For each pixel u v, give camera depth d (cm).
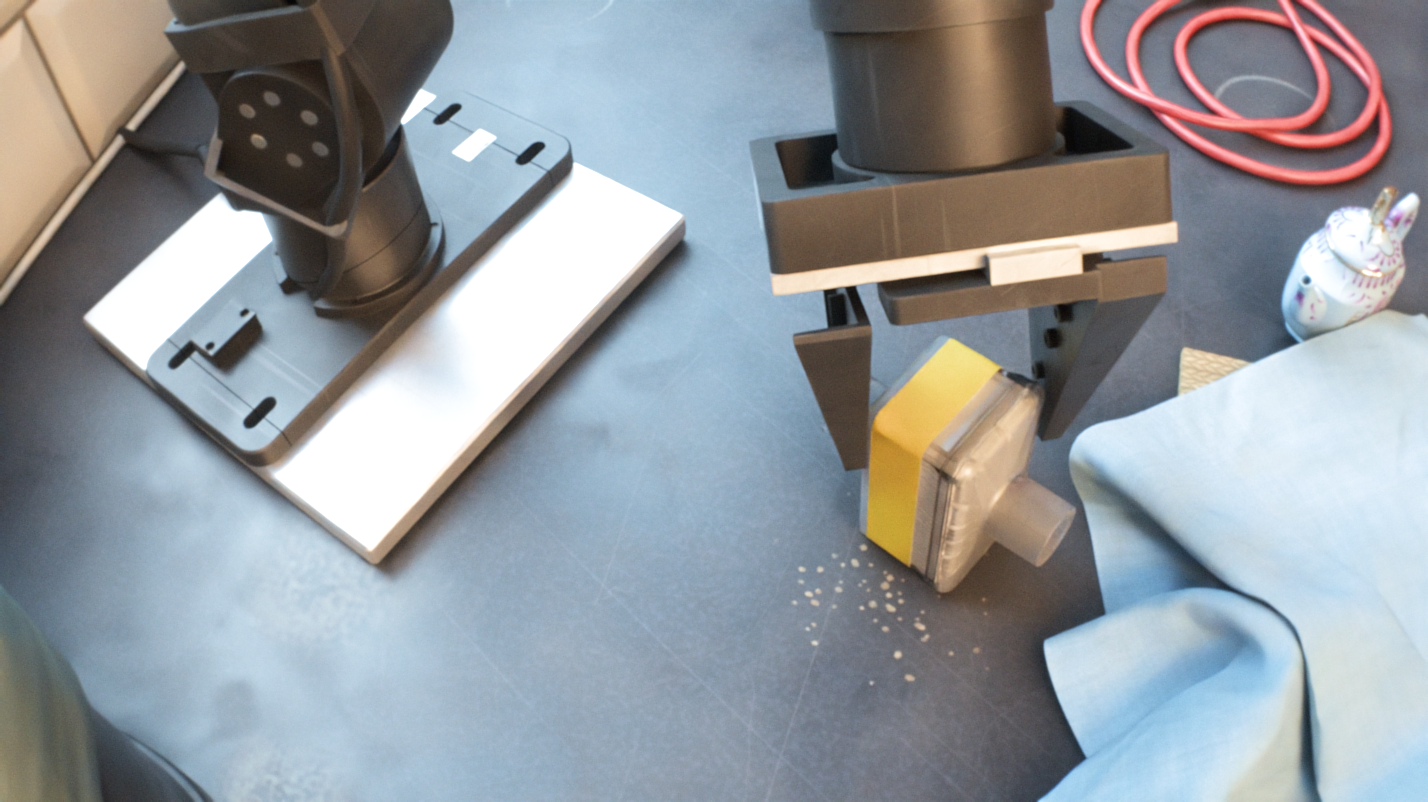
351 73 34.0
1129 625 36.4
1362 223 41.3
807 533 41.1
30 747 20.6
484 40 57.4
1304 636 32.5
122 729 36.5
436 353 44.2
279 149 36.1
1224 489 39.6
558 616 39.4
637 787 35.8
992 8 26.2
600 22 57.9
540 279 46.2
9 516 41.5
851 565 40.3
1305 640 32.5
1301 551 37.0
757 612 39.4
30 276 49.1
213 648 38.5
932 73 26.9
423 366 43.8
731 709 37.3
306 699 37.5
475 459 43.1
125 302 46.1
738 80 55.0
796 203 27.6
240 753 36.2
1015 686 37.5
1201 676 35.8
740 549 40.8
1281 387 43.3
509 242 47.4
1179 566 39.2
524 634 39.0
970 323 46.3
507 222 47.4
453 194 47.7
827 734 36.7
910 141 27.8
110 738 27.7
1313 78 55.5
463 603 39.6
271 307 44.4
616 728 37.0
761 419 43.9
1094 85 54.8
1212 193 50.5
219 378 42.4
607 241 47.3
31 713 21.2
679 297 47.3
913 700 37.3
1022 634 38.6
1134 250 48.5
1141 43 56.8
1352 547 39.3
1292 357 43.5
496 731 36.9
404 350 44.3
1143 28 57.0
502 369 43.7
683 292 47.5
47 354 46.3
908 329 46.2
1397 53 57.2
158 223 50.7
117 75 52.5
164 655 38.3
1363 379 42.6
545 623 39.2
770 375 45.0
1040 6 26.9
